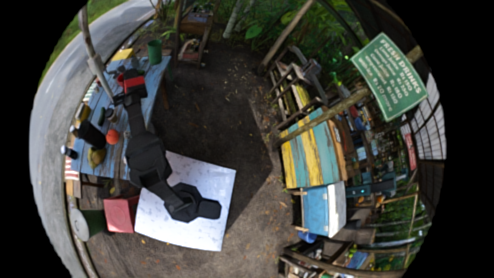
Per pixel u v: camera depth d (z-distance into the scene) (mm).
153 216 499
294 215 1577
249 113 1818
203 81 1718
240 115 1750
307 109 1374
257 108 1906
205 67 1824
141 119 258
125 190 967
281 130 1946
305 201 1308
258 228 1354
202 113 1557
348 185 2371
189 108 1514
